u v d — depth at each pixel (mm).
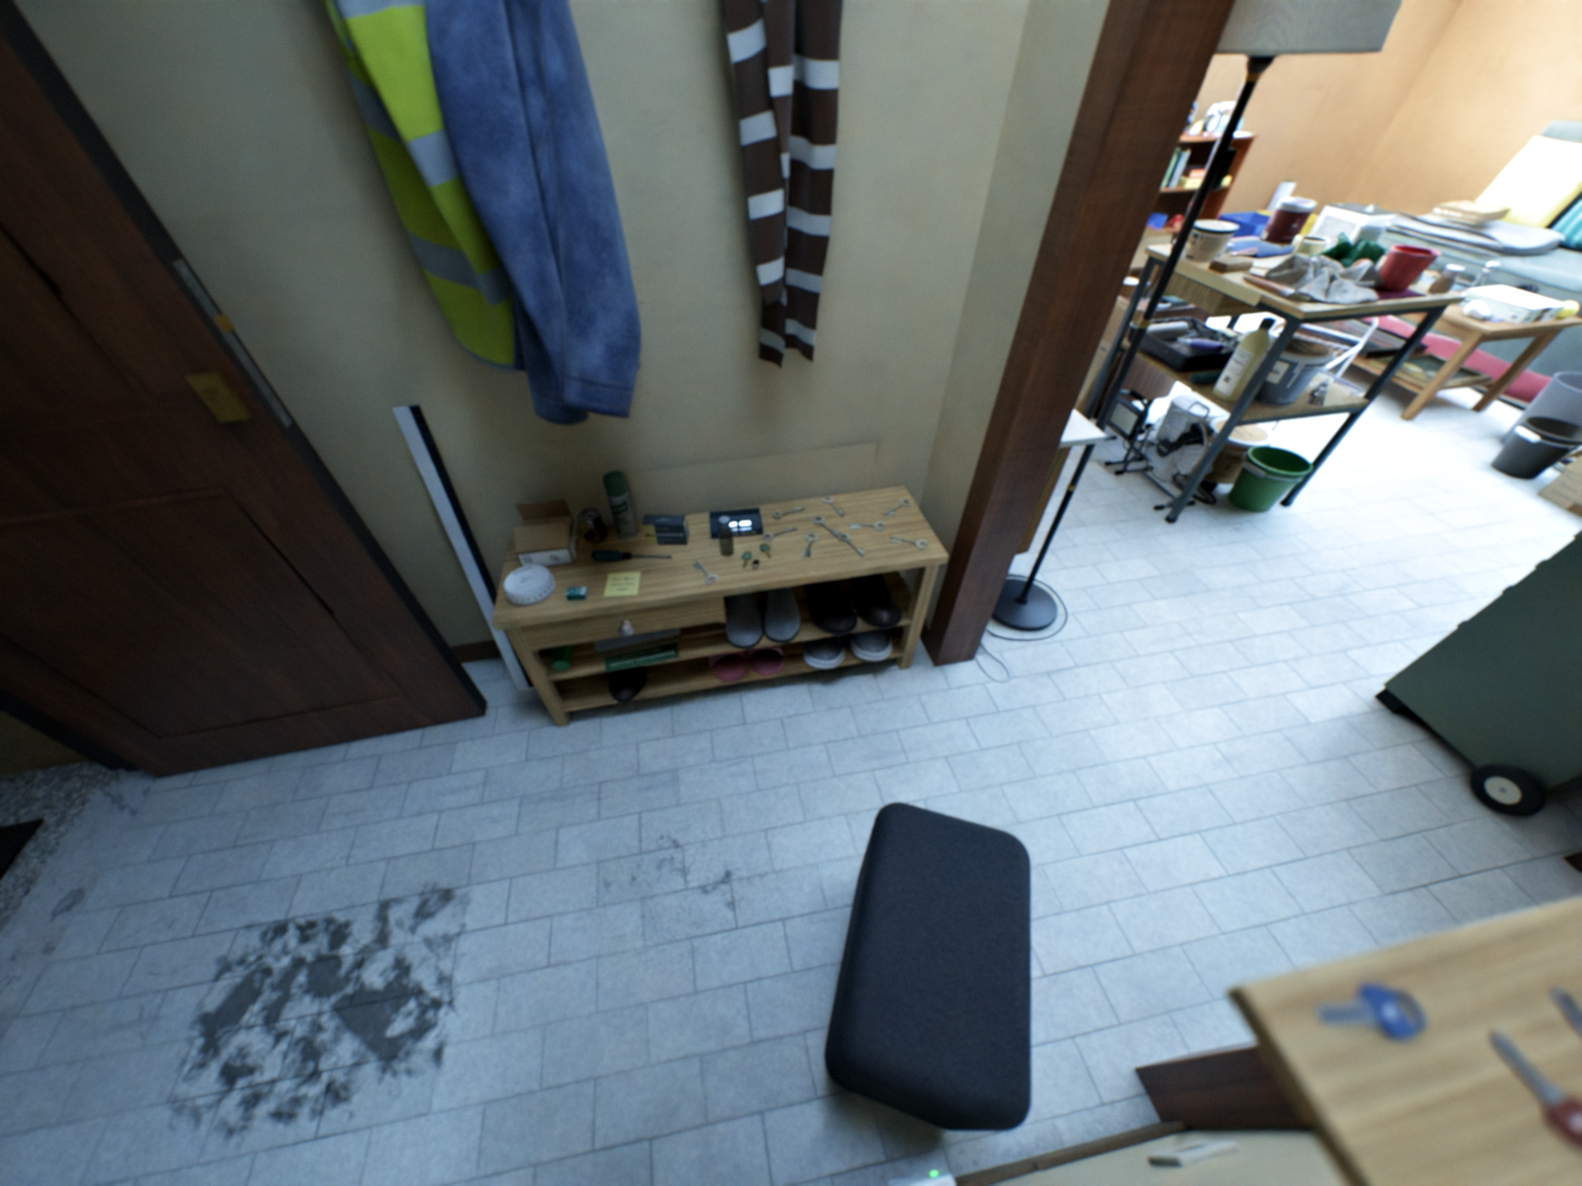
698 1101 995
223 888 1276
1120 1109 967
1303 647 1648
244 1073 1040
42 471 889
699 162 951
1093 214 829
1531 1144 257
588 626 1283
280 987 1136
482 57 674
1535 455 2121
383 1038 1072
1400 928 1139
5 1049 1075
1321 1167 525
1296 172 3872
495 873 1280
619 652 1440
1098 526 2066
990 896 858
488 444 1244
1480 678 1295
